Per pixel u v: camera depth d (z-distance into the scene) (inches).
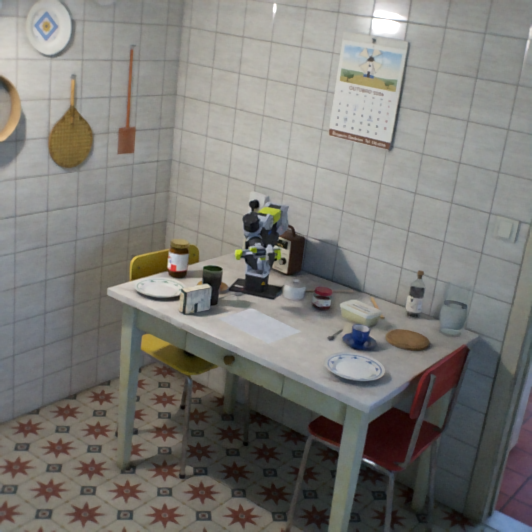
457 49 109.26
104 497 116.58
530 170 106.56
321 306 115.46
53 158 123.62
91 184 131.92
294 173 129.72
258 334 105.05
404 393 104.19
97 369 146.15
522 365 113.83
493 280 112.82
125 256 143.32
